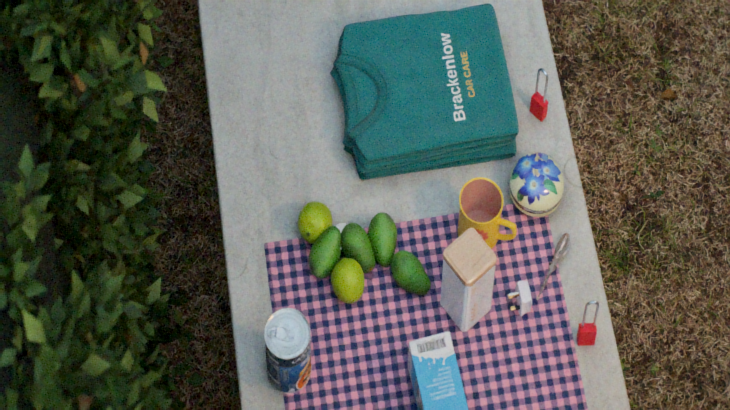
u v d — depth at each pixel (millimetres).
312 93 3613
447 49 3593
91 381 2426
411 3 3719
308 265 3428
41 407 2399
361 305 3389
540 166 3447
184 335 3929
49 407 2283
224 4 3714
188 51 4582
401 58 3582
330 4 3716
